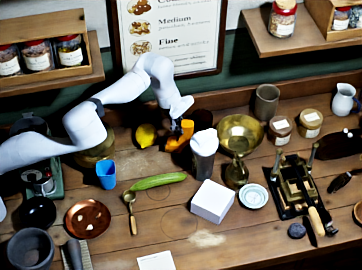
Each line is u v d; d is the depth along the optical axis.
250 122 2.117
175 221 1.918
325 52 2.124
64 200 1.962
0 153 1.594
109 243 1.864
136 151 2.093
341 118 2.198
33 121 1.815
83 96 2.034
